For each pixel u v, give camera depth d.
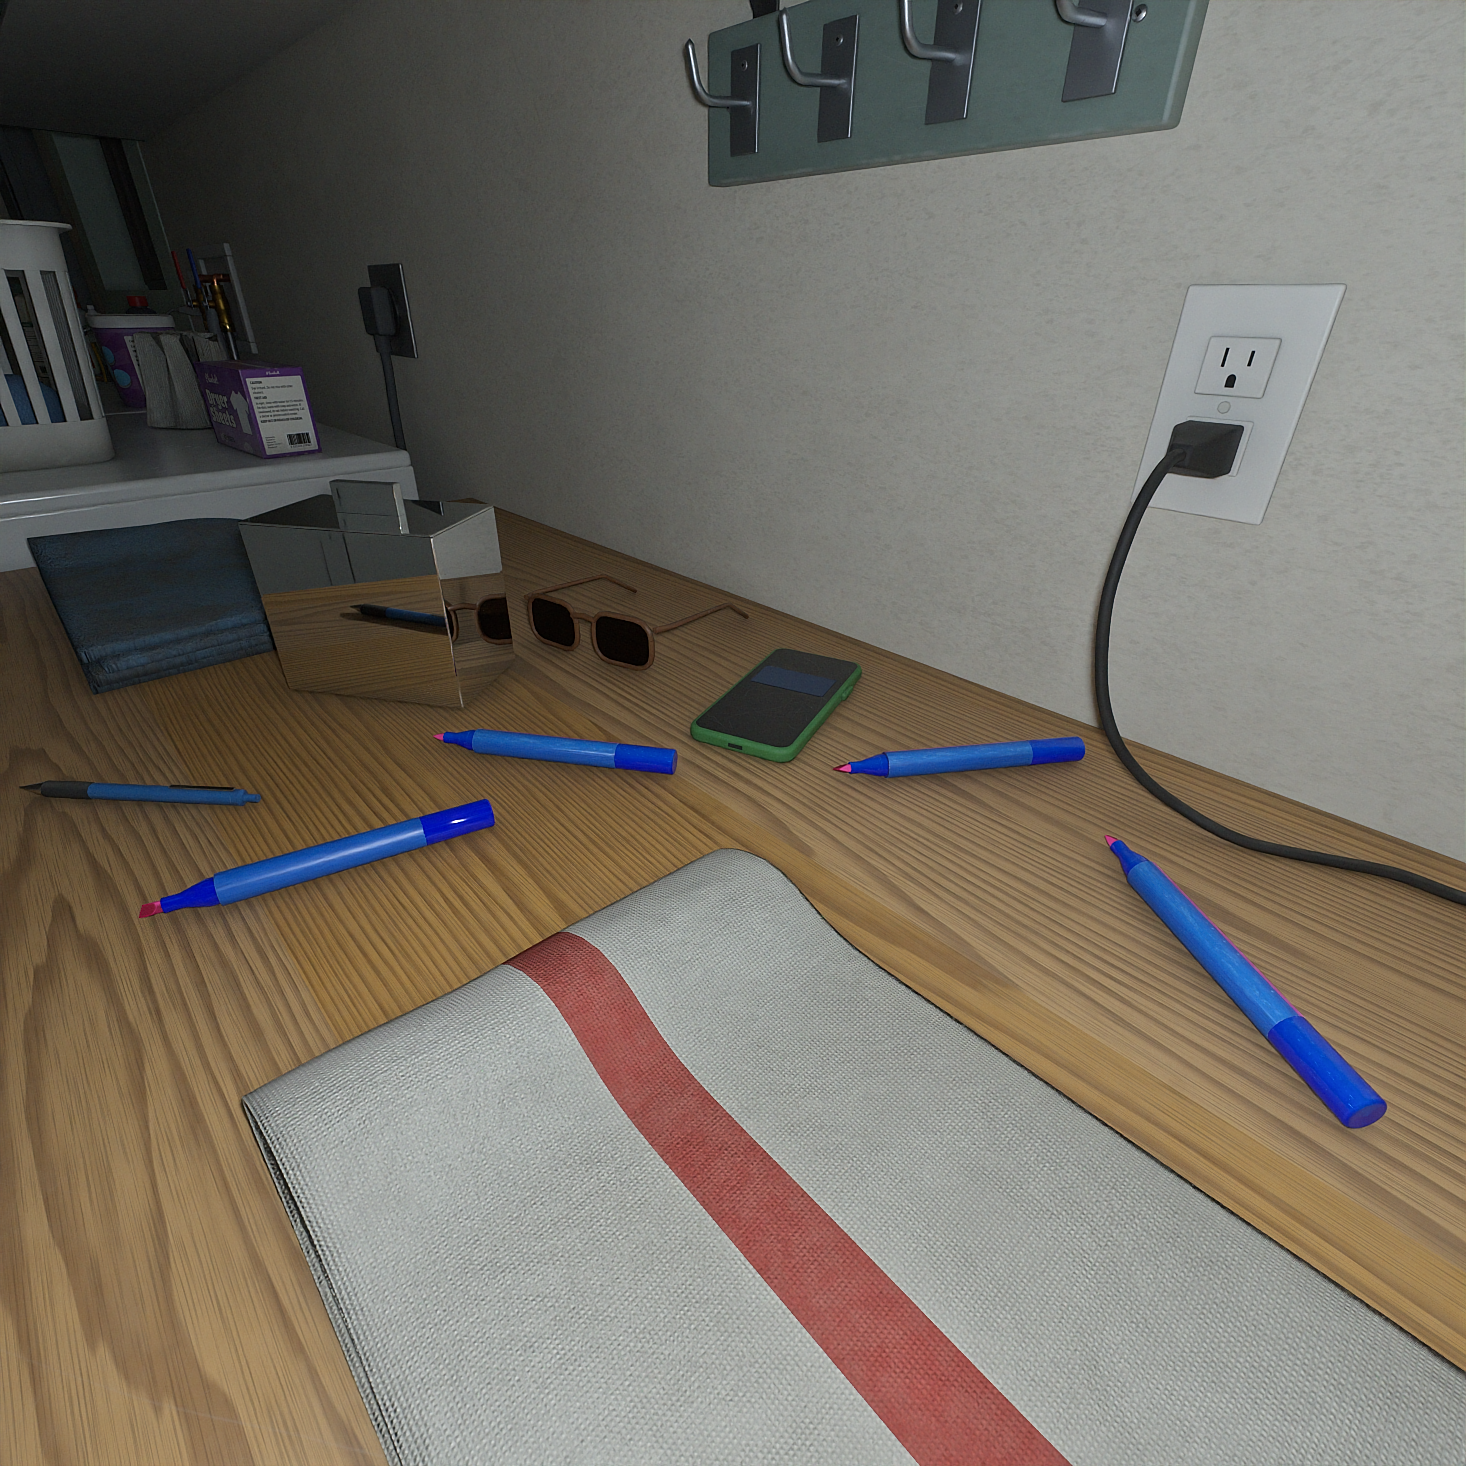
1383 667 0.395
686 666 0.598
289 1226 0.235
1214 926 0.331
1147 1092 0.278
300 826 0.413
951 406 0.521
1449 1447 0.187
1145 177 0.400
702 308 0.657
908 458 0.558
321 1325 0.213
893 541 0.592
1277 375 0.383
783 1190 0.240
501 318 0.891
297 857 0.366
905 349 0.531
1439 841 0.402
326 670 0.538
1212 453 0.387
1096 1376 0.199
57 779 0.451
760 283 0.603
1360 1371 0.200
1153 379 0.428
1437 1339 0.212
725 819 0.422
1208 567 0.439
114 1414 0.195
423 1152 0.236
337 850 0.373
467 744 0.473
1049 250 0.444
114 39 1.028
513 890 0.370
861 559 0.621
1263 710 0.443
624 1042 0.278
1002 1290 0.217
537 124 0.733
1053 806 0.436
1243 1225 0.234
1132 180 0.404
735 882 0.338
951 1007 0.311
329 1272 0.212
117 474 0.880
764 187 0.571
